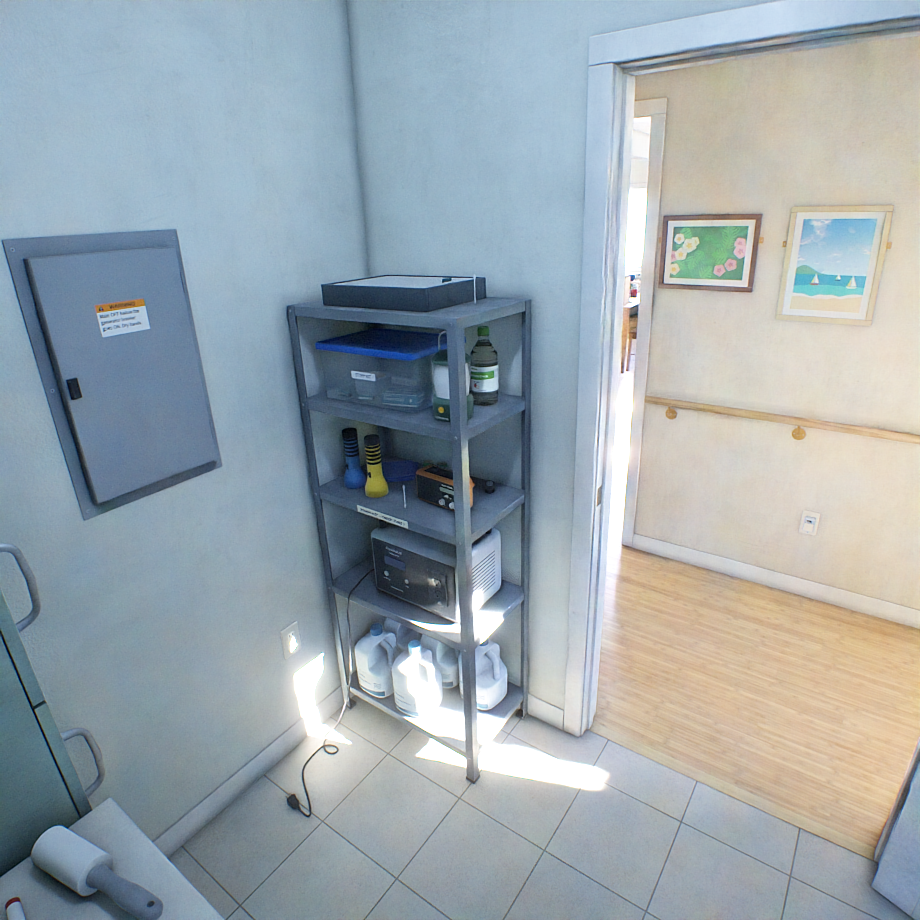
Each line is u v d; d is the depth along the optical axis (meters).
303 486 1.868
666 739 2.013
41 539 1.265
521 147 1.485
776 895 1.518
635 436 2.964
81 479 1.309
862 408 2.350
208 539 1.617
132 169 1.275
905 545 2.412
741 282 2.458
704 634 2.510
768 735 2.005
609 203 1.403
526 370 1.644
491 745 2.023
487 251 1.641
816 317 2.330
